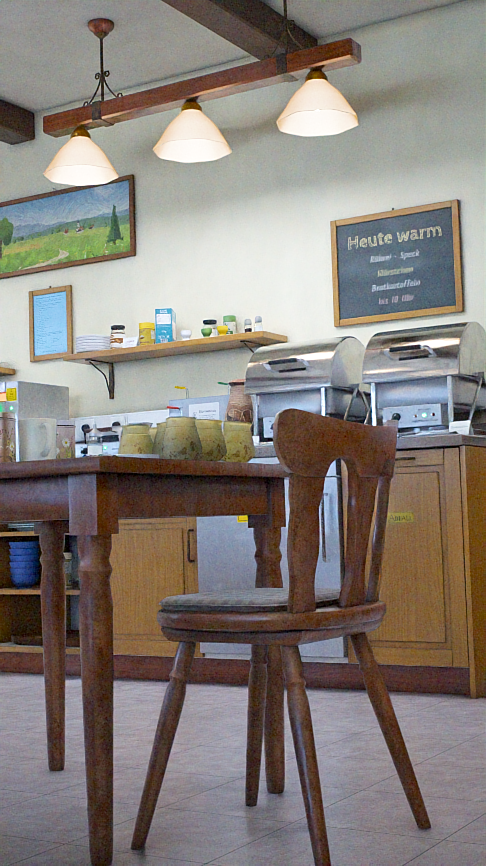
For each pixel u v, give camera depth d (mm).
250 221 5417
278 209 5344
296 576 2215
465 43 4925
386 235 5056
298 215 5290
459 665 4162
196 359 5531
